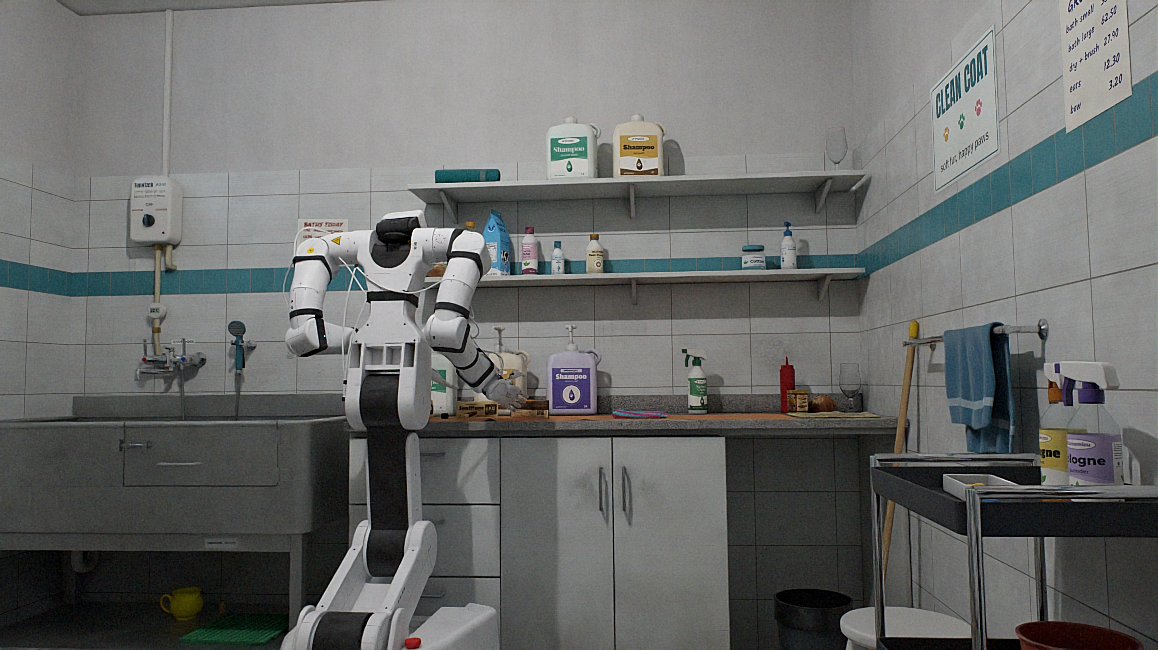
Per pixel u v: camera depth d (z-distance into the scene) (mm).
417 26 3295
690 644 2511
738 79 3171
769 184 2968
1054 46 1572
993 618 1899
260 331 3253
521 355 3159
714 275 2919
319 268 2266
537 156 3217
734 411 3053
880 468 1591
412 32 3295
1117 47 1361
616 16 3229
